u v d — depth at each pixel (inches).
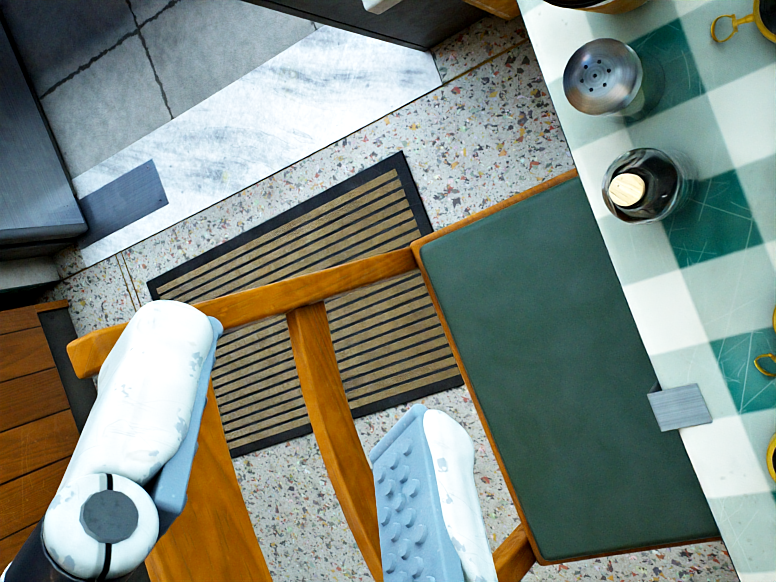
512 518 53.82
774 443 16.89
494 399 33.25
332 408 29.47
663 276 17.96
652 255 18.00
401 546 4.71
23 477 63.83
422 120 52.69
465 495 4.85
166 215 65.51
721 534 18.38
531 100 48.83
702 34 16.89
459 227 33.62
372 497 29.67
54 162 69.22
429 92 52.19
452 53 50.95
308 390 28.99
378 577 28.62
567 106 18.45
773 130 16.51
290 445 62.69
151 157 65.32
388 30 45.40
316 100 56.54
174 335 4.31
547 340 31.68
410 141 53.37
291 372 61.26
